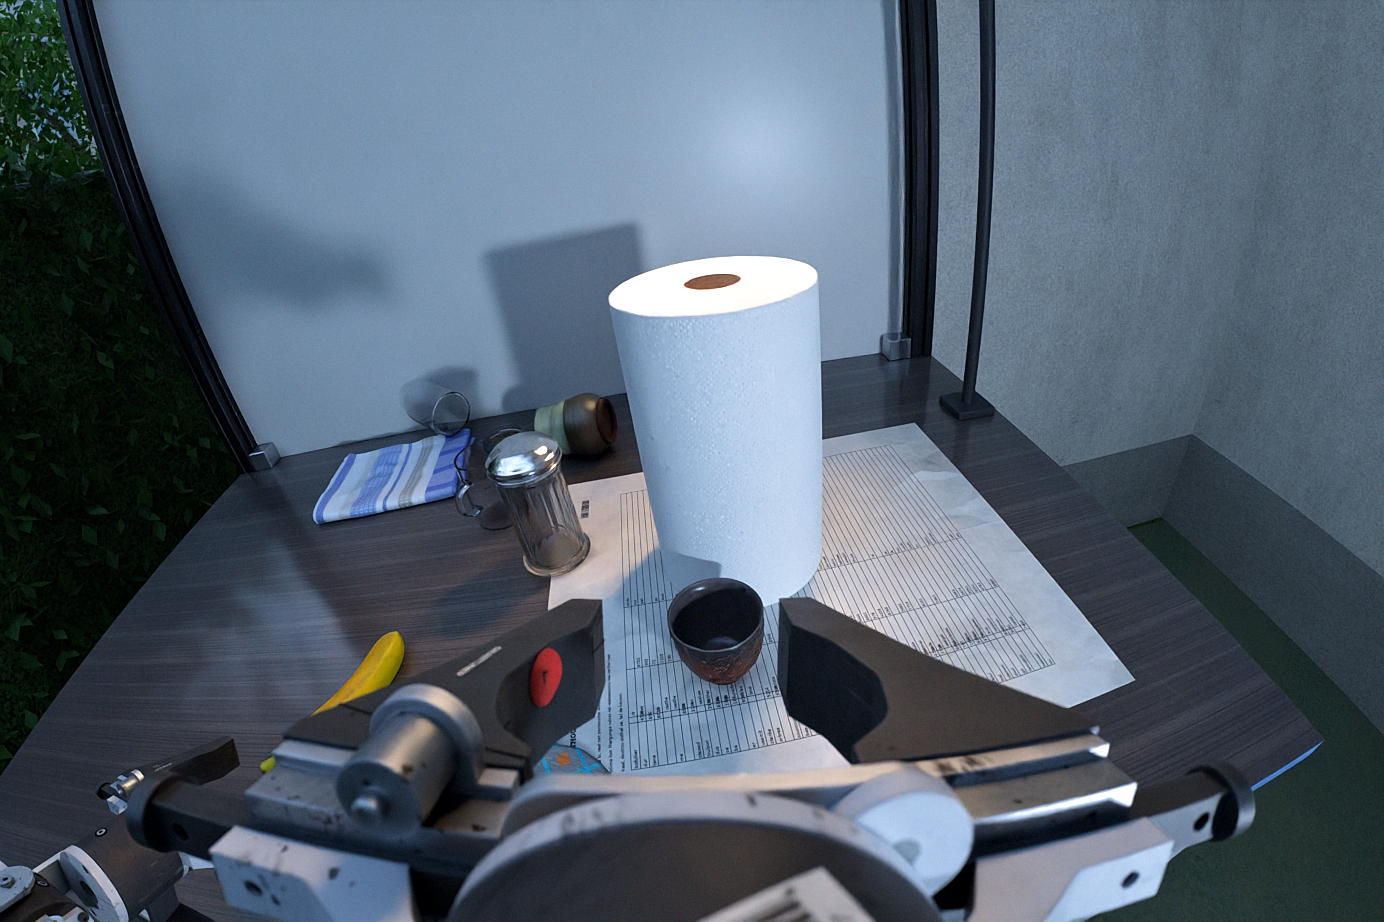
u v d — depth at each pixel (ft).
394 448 2.696
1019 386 3.648
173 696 1.447
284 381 2.737
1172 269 3.302
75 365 4.014
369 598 1.839
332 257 2.454
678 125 2.380
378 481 2.476
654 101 2.312
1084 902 0.174
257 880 0.167
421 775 0.186
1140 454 4.172
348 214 2.365
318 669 1.557
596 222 2.567
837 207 2.653
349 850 0.190
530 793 0.168
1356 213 2.290
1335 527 2.785
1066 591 1.482
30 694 2.958
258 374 2.691
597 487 2.291
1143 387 3.811
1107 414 3.895
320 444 2.964
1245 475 3.604
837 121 2.434
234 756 1.070
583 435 2.351
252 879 0.166
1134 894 0.174
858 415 2.529
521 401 2.996
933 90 2.270
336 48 1.971
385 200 2.364
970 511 1.860
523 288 2.685
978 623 1.451
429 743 0.202
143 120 1.908
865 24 2.204
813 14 2.168
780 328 1.218
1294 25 2.267
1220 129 2.780
